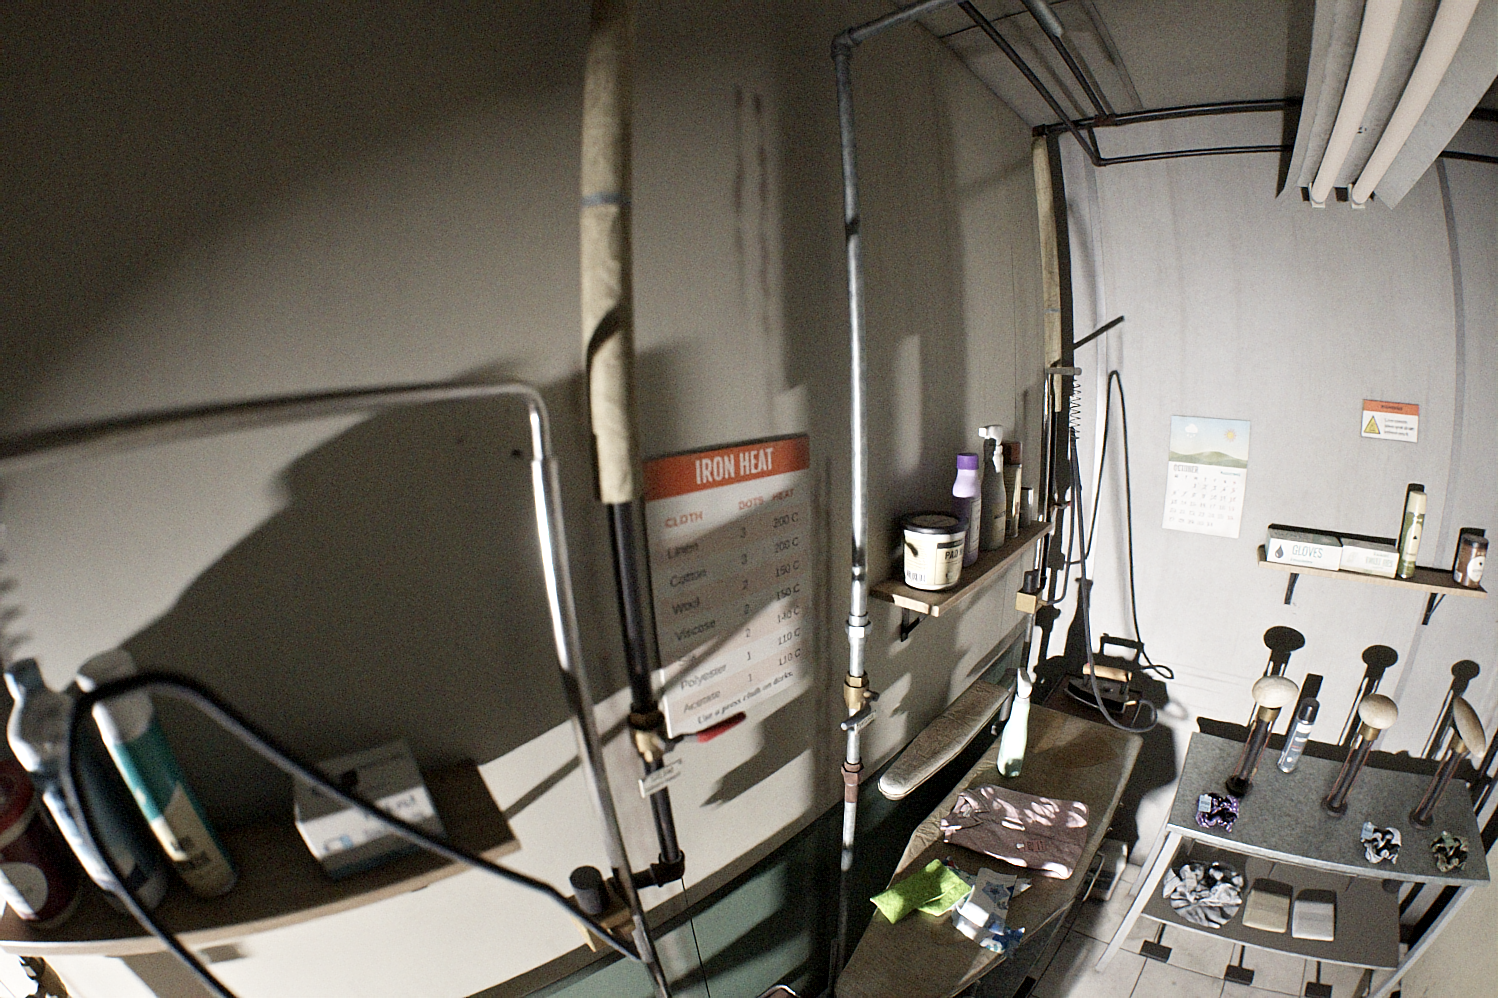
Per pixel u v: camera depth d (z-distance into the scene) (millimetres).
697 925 776
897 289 991
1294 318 1071
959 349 1185
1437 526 763
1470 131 445
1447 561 731
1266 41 702
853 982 656
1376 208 793
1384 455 899
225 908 203
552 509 477
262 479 355
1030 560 1694
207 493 316
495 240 492
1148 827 1477
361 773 360
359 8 329
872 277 933
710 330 699
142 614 262
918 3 624
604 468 516
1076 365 1620
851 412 851
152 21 169
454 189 452
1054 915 740
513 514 539
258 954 272
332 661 404
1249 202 1099
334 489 406
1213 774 1079
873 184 917
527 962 539
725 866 812
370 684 431
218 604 323
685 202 649
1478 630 616
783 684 859
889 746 1155
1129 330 1468
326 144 351
